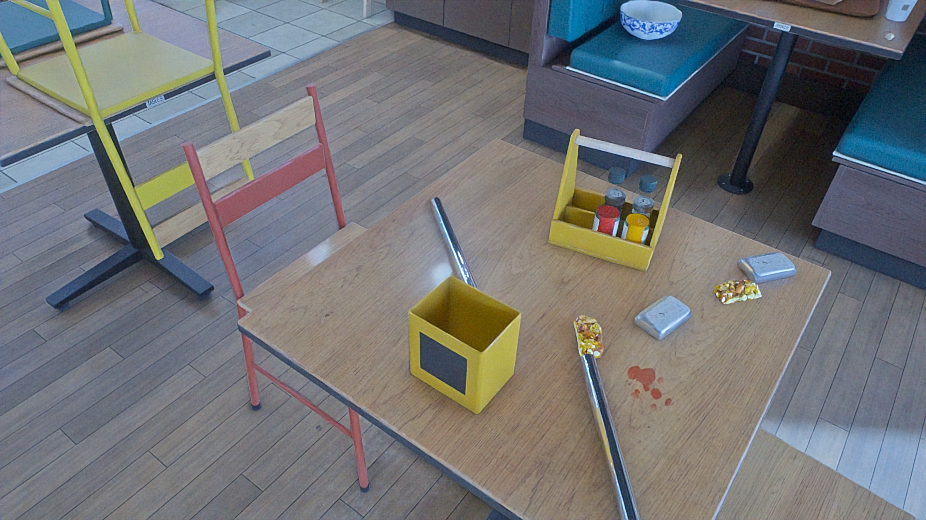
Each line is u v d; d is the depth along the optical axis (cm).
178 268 218.6
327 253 165.6
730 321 111.1
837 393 195.0
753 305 114.2
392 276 117.0
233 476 168.9
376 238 124.9
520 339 106.6
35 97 160.6
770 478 121.4
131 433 177.5
